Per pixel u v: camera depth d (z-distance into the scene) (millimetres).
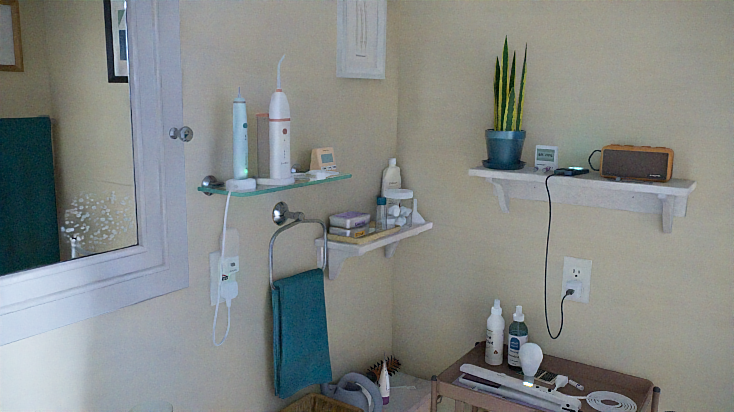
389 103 1806
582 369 1613
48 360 1030
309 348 1490
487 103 1688
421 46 1773
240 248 1370
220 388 1368
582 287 1610
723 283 1434
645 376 1560
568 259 1620
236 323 1386
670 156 1375
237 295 1379
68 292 1014
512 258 1711
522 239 1688
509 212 1697
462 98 1726
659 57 1442
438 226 1825
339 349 1736
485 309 1779
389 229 1634
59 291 1007
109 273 1081
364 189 1749
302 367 1477
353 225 1561
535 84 1609
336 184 1637
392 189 1748
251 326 1428
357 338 1807
